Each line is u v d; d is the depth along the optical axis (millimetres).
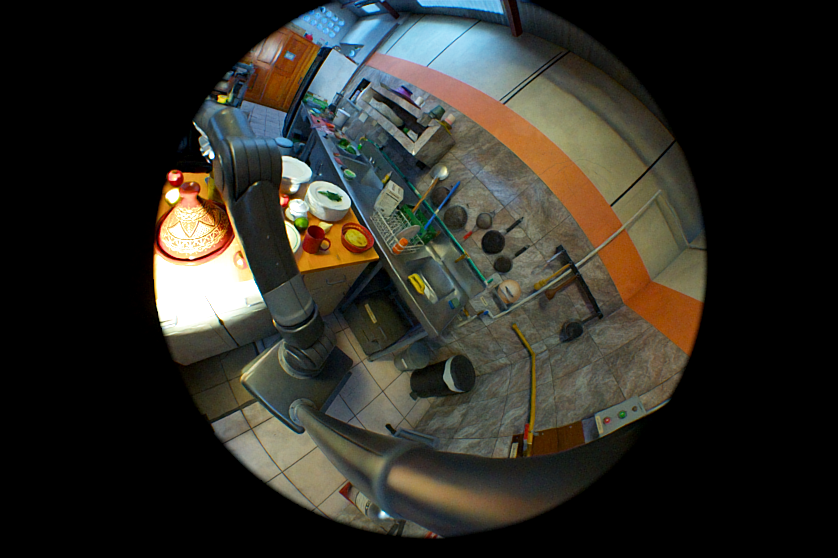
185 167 556
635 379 356
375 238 1000
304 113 1527
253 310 506
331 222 810
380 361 1387
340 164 1246
